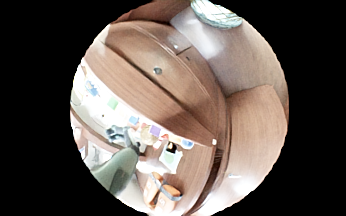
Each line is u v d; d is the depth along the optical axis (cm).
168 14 14.9
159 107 11.5
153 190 19.6
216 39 33.5
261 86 39.8
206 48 45.4
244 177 15.8
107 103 11.2
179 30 35.0
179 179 25.1
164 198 12.3
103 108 36.3
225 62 49.4
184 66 22.5
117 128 7.4
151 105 10.5
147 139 21.6
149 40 12.9
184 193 16.3
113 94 6.4
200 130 19.0
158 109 11.3
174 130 12.7
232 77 59.1
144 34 11.4
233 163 33.8
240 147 38.3
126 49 8.2
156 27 15.8
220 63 52.9
